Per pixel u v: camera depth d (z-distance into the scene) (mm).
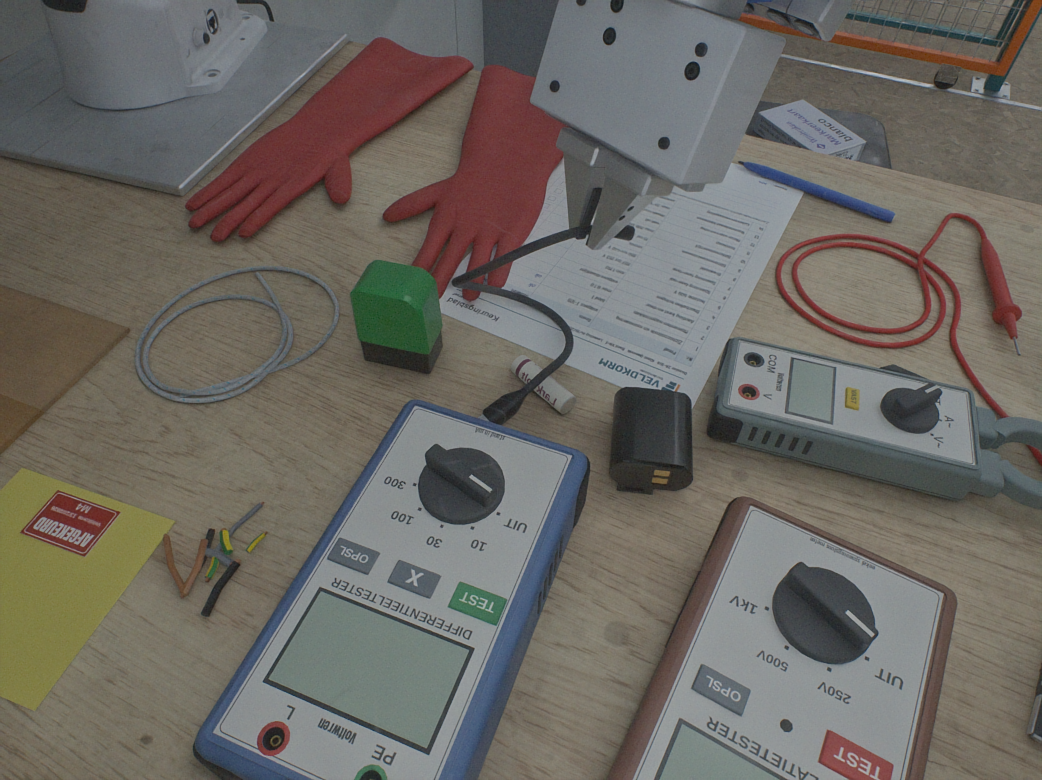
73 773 333
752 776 284
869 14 2492
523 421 468
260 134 689
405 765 286
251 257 572
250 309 534
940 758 341
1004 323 518
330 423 466
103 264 565
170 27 672
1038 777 336
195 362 499
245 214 592
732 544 350
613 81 370
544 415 472
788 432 428
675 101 348
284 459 448
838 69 2579
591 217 426
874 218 612
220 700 303
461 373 495
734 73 332
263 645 316
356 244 584
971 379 492
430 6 1660
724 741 292
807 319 532
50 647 370
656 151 361
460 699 302
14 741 342
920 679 309
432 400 479
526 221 582
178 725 347
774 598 328
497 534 352
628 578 398
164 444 454
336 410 473
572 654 371
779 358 460
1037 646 376
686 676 309
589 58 377
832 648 312
